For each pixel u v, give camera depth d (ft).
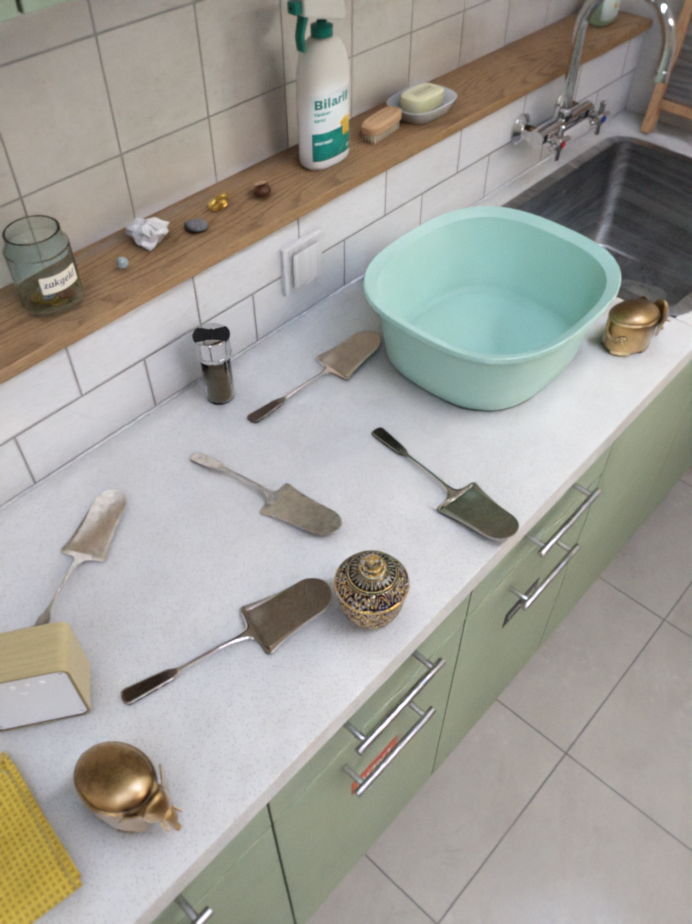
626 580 6.535
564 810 5.280
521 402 3.699
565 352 3.622
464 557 3.122
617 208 5.895
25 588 3.022
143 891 2.303
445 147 4.392
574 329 3.413
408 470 3.435
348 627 2.909
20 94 2.892
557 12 5.326
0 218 3.087
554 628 5.837
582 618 6.291
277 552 3.139
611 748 5.569
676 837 5.155
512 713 5.751
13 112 2.907
